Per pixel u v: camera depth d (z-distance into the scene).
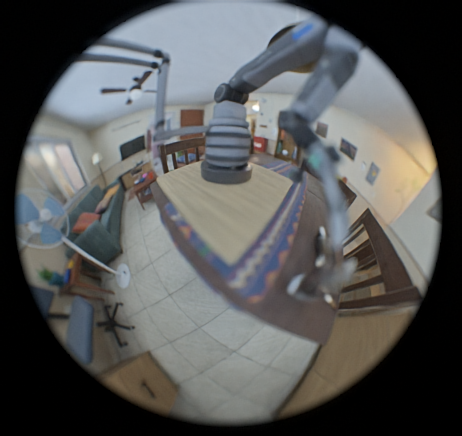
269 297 0.112
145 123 1.197
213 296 0.597
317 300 0.073
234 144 0.251
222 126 0.215
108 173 1.015
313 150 0.080
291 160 1.655
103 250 0.326
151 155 2.074
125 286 0.353
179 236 0.197
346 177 0.685
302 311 0.068
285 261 0.163
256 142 1.794
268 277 0.139
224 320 0.419
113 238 0.510
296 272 0.140
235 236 0.186
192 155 1.591
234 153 0.272
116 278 0.344
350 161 0.526
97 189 0.542
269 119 1.375
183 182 0.329
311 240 0.195
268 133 1.655
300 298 0.093
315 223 0.241
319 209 0.301
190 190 0.291
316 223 0.241
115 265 0.459
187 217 0.212
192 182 0.328
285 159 1.749
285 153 1.582
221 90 0.128
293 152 1.404
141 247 0.800
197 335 0.259
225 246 0.169
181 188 0.299
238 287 0.130
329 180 0.064
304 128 0.074
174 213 0.242
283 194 0.309
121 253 0.623
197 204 0.245
